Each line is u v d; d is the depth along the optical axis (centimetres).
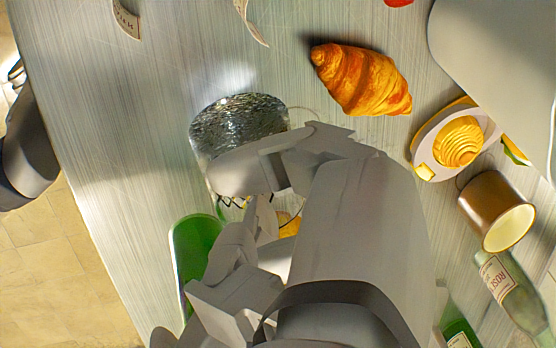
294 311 14.5
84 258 165.5
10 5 32.4
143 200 47.7
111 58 37.9
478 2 37.5
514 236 59.9
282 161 24.1
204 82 41.8
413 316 15.5
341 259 14.7
